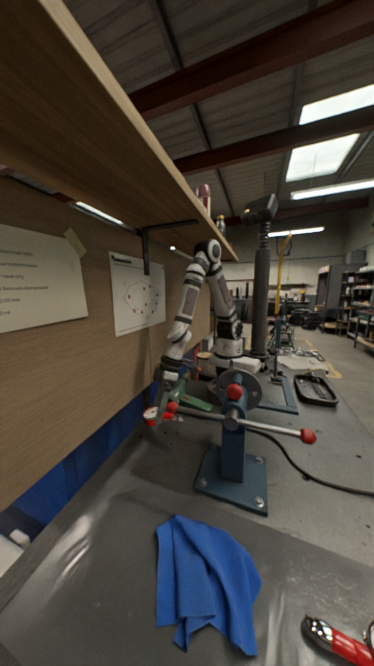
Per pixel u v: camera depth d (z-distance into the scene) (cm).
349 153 391.4
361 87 263.0
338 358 385.2
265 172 449.3
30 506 63.9
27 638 25.6
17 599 28.9
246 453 52.8
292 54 189.3
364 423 199.1
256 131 332.6
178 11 188.3
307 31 185.8
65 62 16.7
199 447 56.4
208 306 143.7
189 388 90.8
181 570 30.3
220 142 355.7
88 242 41.6
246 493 42.4
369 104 270.8
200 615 26.1
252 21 196.3
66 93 19.2
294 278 758.7
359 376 305.1
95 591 29.5
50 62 16.6
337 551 33.5
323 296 669.7
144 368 65.2
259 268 69.4
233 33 205.2
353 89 265.4
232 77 208.7
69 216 37.2
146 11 187.9
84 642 25.2
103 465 51.1
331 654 24.0
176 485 45.5
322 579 30.2
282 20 196.0
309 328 241.4
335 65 236.5
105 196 39.9
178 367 57.6
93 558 33.2
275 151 321.7
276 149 317.2
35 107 20.6
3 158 28.2
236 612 26.8
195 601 27.3
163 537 34.7
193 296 58.4
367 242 542.6
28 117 21.8
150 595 29.0
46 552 34.1
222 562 32.1
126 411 78.3
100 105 20.5
